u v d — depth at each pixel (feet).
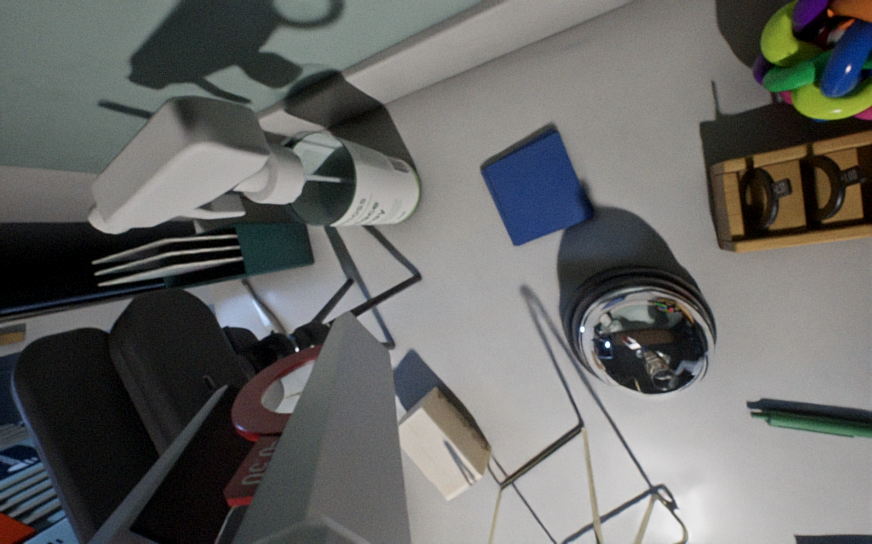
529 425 0.965
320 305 1.224
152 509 0.190
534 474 0.981
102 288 3.688
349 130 1.069
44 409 0.429
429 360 1.070
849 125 0.628
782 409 0.727
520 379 0.957
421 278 1.026
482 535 1.083
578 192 0.811
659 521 0.861
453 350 1.030
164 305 0.531
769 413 0.718
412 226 1.027
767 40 0.554
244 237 0.955
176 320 0.533
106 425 0.465
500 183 0.883
